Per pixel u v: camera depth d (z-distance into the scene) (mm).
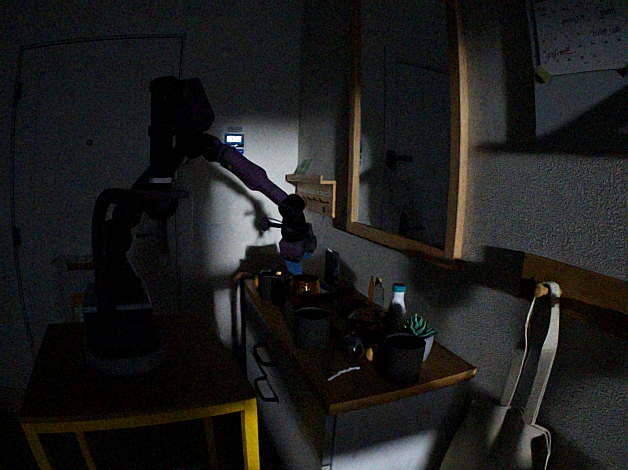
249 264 1954
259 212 1923
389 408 696
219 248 1890
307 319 827
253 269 1966
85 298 811
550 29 493
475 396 760
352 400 647
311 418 731
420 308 983
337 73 1421
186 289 1858
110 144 1624
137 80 1603
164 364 883
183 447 1681
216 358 941
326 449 670
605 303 447
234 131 1784
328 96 1519
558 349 552
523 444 527
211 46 1685
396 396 679
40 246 1584
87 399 679
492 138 705
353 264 1369
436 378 713
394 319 913
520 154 636
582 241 510
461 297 825
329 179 1551
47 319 1648
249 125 1826
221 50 1705
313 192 1686
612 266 450
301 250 935
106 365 788
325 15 1494
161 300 1839
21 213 1521
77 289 1685
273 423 1064
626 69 366
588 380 477
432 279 933
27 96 1422
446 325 876
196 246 1851
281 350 932
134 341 820
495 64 662
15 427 1496
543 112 555
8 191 1465
